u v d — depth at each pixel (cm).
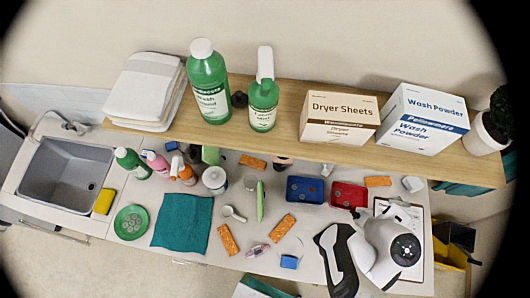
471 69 49.1
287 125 59.3
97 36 62.5
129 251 168.3
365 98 49.4
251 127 58.3
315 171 101.2
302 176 100.5
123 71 60.3
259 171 102.1
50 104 104.8
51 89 91.8
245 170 102.5
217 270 161.6
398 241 44.5
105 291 156.0
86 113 107.0
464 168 52.5
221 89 48.8
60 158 127.5
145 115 53.7
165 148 108.5
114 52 67.7
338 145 56.4
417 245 43.9
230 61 64.1
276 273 84.6
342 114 47.7
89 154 124.3
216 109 53.5
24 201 98.9
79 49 68.3
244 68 65.5
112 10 53.9
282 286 155.8
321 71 61.4
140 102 55.9
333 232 52.1
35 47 69.3
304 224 91.8
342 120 47.1
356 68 58.1
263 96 43.1
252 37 55.7
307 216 93.1
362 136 51.2
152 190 99.9
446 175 52.0
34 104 107.8
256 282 138.5
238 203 96.3
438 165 53.2
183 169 86.6
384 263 45.6
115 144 110.4
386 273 45.7
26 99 104.1
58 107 106.3
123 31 59.8
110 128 60.9
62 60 74.3
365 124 47.0
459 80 53.1
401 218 57.7
